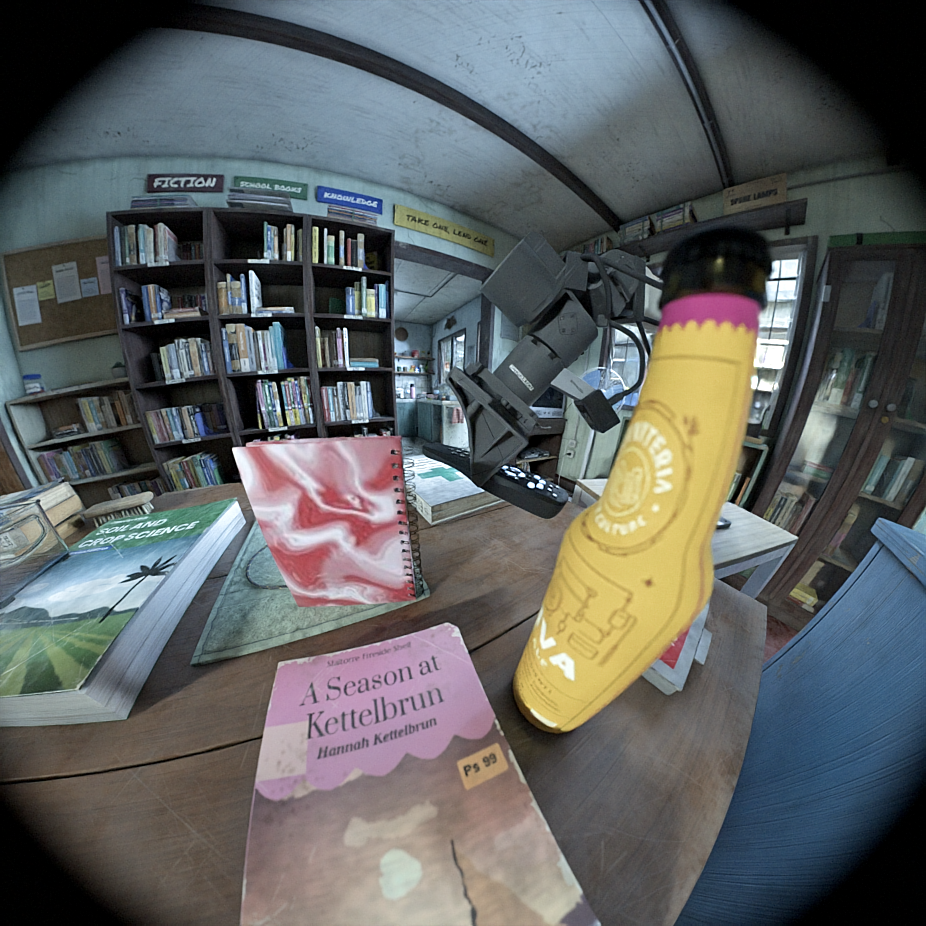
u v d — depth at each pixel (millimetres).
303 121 487
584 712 78
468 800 59
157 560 142
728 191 526
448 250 1359
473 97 469
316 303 1133
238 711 90
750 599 165
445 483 373
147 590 111
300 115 456
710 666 117
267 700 101
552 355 200
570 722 85
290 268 849
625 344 1572
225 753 68
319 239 934
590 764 81
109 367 653
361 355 1394
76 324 475
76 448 601
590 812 61
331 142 631
